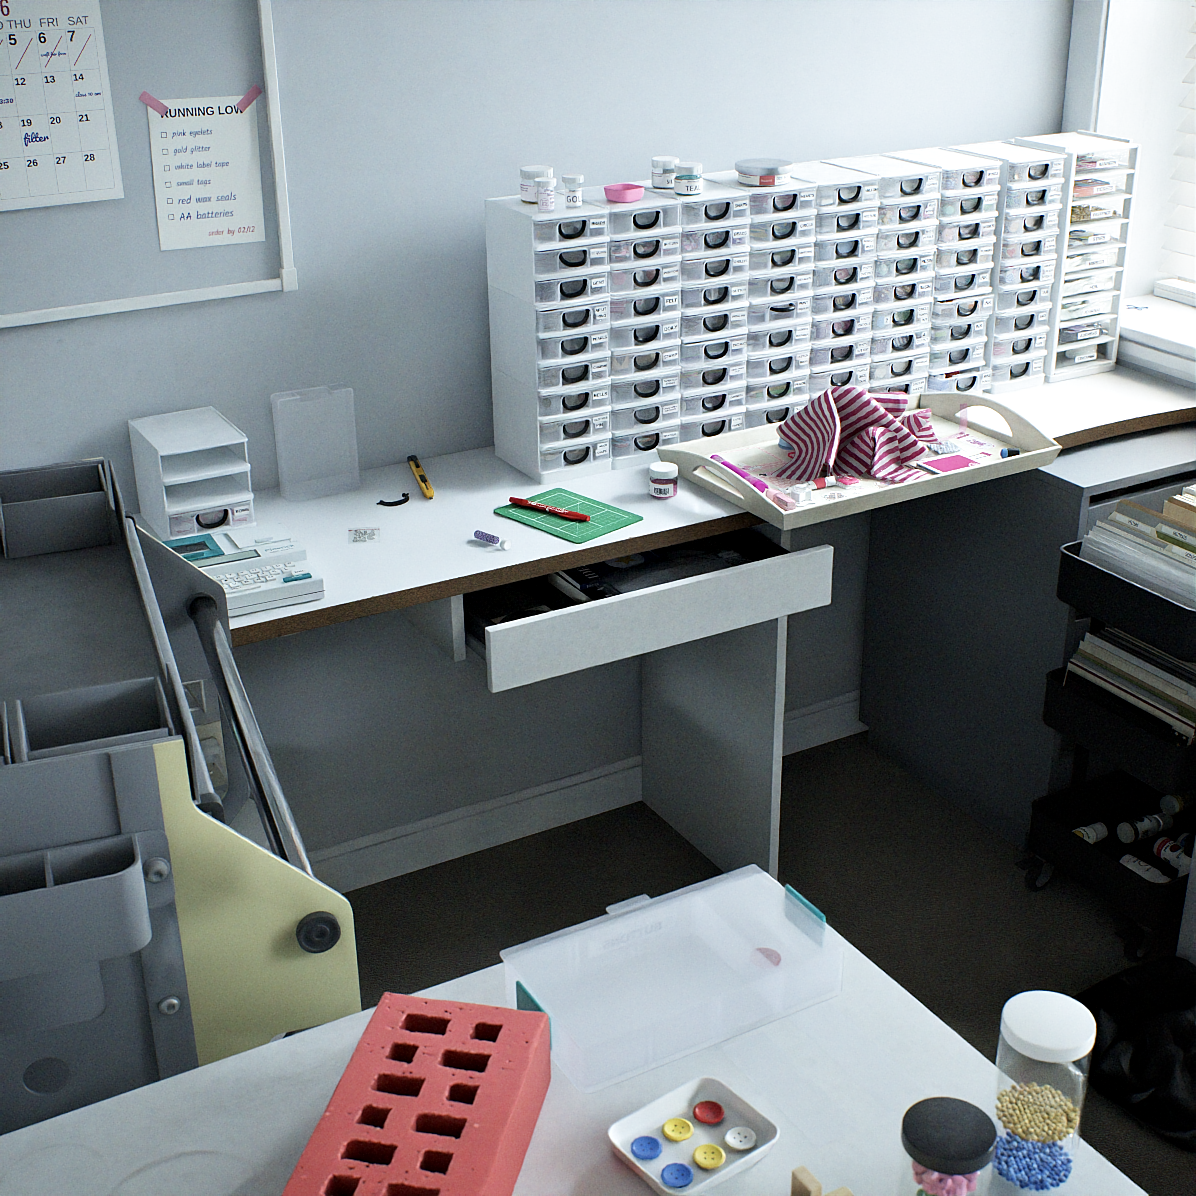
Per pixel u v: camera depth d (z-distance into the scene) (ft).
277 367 7.921
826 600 7.875
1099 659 8.545
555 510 7.708
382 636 8.753
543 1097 3.280
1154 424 9.065
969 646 9.452
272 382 7.936
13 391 7.339
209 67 7.262
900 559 9.843
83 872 3.883
